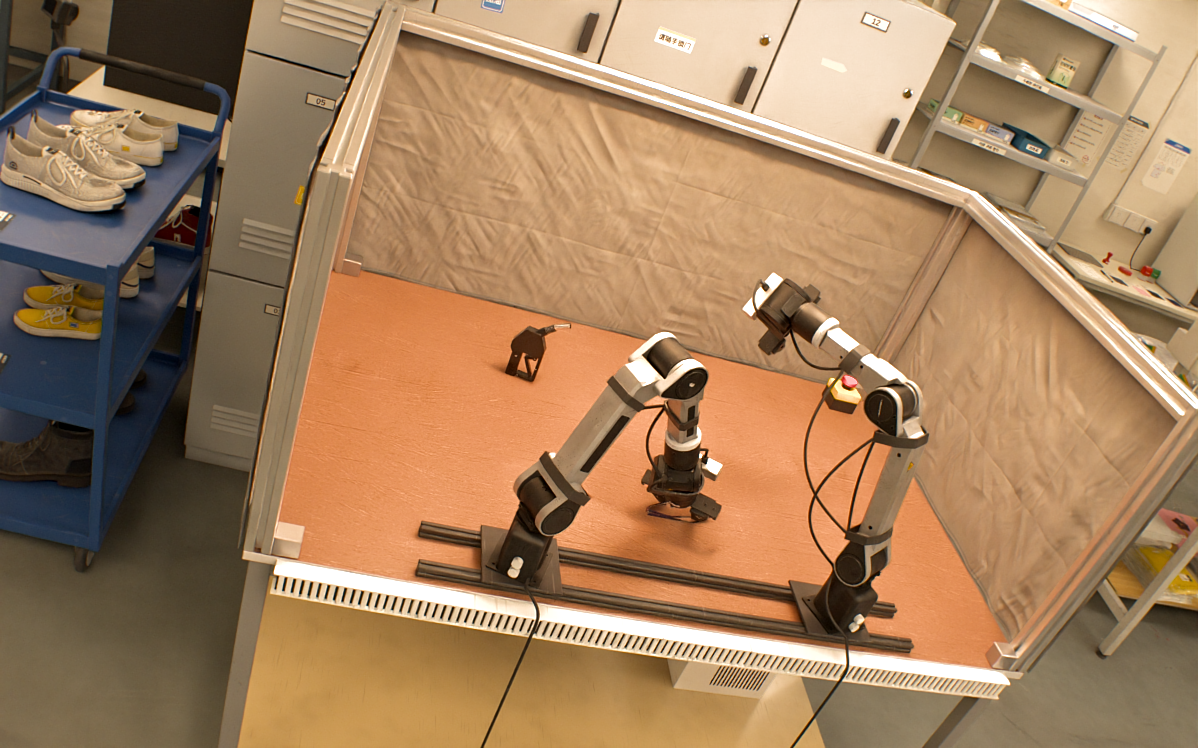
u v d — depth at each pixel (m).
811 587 1.715
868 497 2.101
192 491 2.629
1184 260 5.232
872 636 1.666
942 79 4.862
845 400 2.388
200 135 2.491
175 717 2.034
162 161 2.310
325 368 1.824
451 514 1.599
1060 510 1.769
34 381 2.043
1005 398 1.998
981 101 4.941
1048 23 4.735
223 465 2.753
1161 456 1.514
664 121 2.082
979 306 2.158
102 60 2.411
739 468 2.024
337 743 1.874
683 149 2.126
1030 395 1.928
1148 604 3.279
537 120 2.054
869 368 1.524
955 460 2.120
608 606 1.531
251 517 1.343
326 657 2.043
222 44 2.842
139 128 2.334
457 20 1.922
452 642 2.203
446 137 2.050
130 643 2.149
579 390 2.071
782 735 2.294
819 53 2.228
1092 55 4.843
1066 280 1.840
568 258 2.241
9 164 1.968
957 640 1.766
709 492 1.911
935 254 2.294
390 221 2.144
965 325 2.192
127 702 2.019
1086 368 1.793
